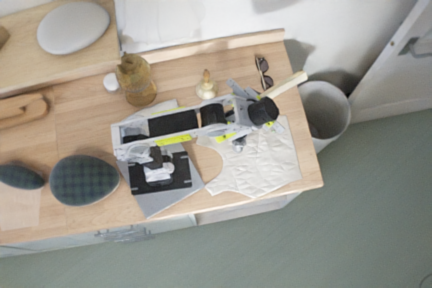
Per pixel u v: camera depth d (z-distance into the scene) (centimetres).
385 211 230.9
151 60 155.0
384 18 157.3
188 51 154.2
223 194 143.8
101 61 104.1
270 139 148.8
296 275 222.2
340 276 221.5
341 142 242.1
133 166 143.9
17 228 140.5
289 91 153.8
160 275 222.8
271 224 229.9
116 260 224.9
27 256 224.9
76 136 149.7
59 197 136.1
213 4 131.2
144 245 227.2
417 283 218.8
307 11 144.9
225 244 227.2
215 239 228.0
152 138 97.9
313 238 227.5
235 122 101.6
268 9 139.8
